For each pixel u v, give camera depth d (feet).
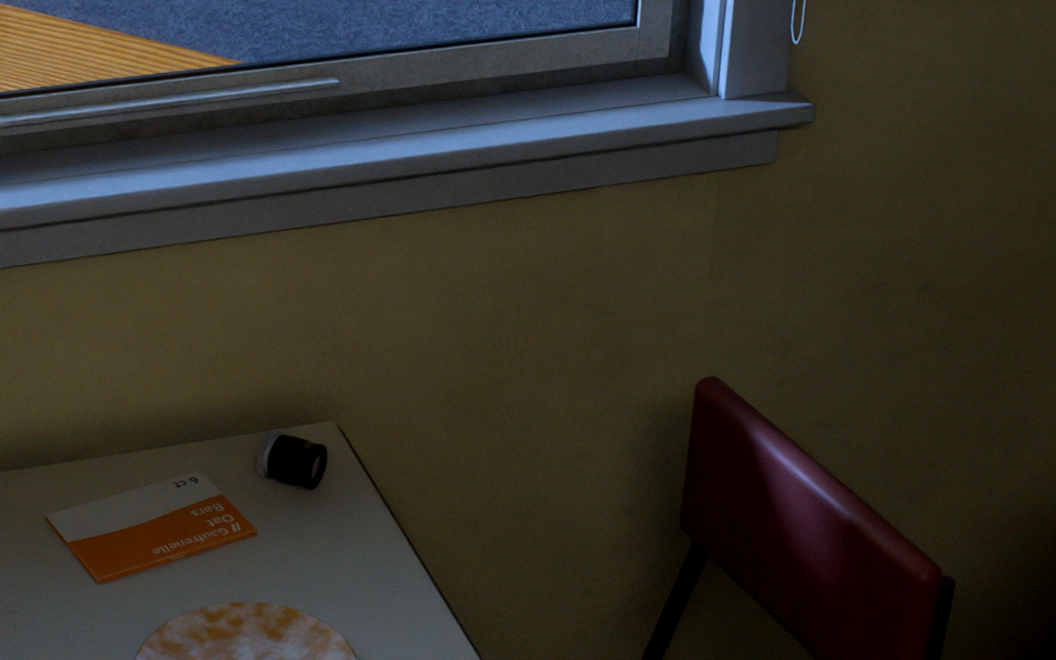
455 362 7.666
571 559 8.226
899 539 6.341
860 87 7.658
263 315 7.353
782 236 7.844
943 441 8.539
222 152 7.069
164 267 7.164
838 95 7.645
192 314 7.272
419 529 7.948
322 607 6.537
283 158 7.027
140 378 7.323
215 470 7.206
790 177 7.739
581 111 7.358
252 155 7.047
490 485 7.953
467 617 8.203
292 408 7.552
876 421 8.380
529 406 7.845
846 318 8.104
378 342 7.535
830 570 6.618
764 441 6.868
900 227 7.990
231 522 6.901
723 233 7.760
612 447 8.042
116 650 6.349
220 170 6.948
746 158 7.589
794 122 7.415
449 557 8.047
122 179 6.891
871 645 6.472
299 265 7.308
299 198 7.142
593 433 7.987
